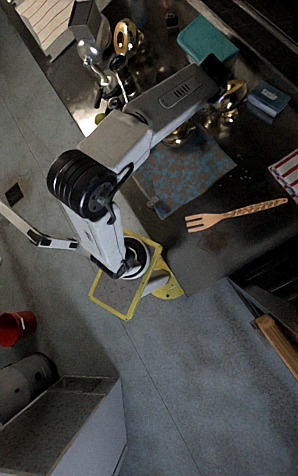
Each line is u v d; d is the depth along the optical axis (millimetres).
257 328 324
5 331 1968
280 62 329
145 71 926
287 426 1352
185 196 806
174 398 1573
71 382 1791
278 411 1373
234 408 1448
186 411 1539
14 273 2189
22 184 2293
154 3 949
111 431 1454
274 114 724
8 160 2402
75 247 834
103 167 304
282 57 329
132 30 846
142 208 858
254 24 349
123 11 999
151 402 1621
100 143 322
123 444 1576
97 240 399
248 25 352
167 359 1620
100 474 1273
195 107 388
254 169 742
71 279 1967
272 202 699
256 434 1396
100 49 800
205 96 393
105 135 326
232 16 362
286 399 1367
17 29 1222
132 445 1631
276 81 342
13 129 2434
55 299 1997
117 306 741
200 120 823
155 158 863
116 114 338
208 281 748
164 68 852
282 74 327
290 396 1362
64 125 2201
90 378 1762
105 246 421
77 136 2132
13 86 2515
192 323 1593
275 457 1355
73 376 1810
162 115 350
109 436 1422
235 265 726
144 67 929
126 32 849
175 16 860
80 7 744
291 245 1015
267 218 712
